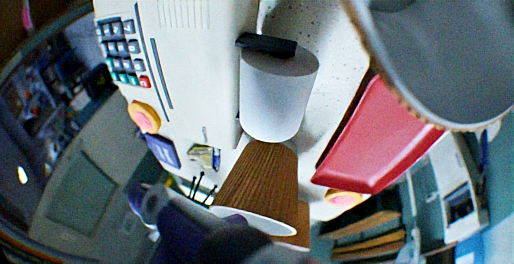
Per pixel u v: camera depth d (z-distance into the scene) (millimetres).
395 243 1302
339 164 238
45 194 525
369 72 140
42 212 441
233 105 141
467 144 846
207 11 84
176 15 90
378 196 1635
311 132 213
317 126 203
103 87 1591
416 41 66
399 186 1735
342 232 2216
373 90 145
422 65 54
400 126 163
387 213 1450
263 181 170
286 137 134
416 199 1355
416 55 59
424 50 60
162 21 94
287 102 106
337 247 2568
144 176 2157
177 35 100
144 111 253
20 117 1531
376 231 1807
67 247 617
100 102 1570
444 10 53
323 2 111
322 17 120
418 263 734
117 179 1534
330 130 202
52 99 1362
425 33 66
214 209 189
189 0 82
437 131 137
